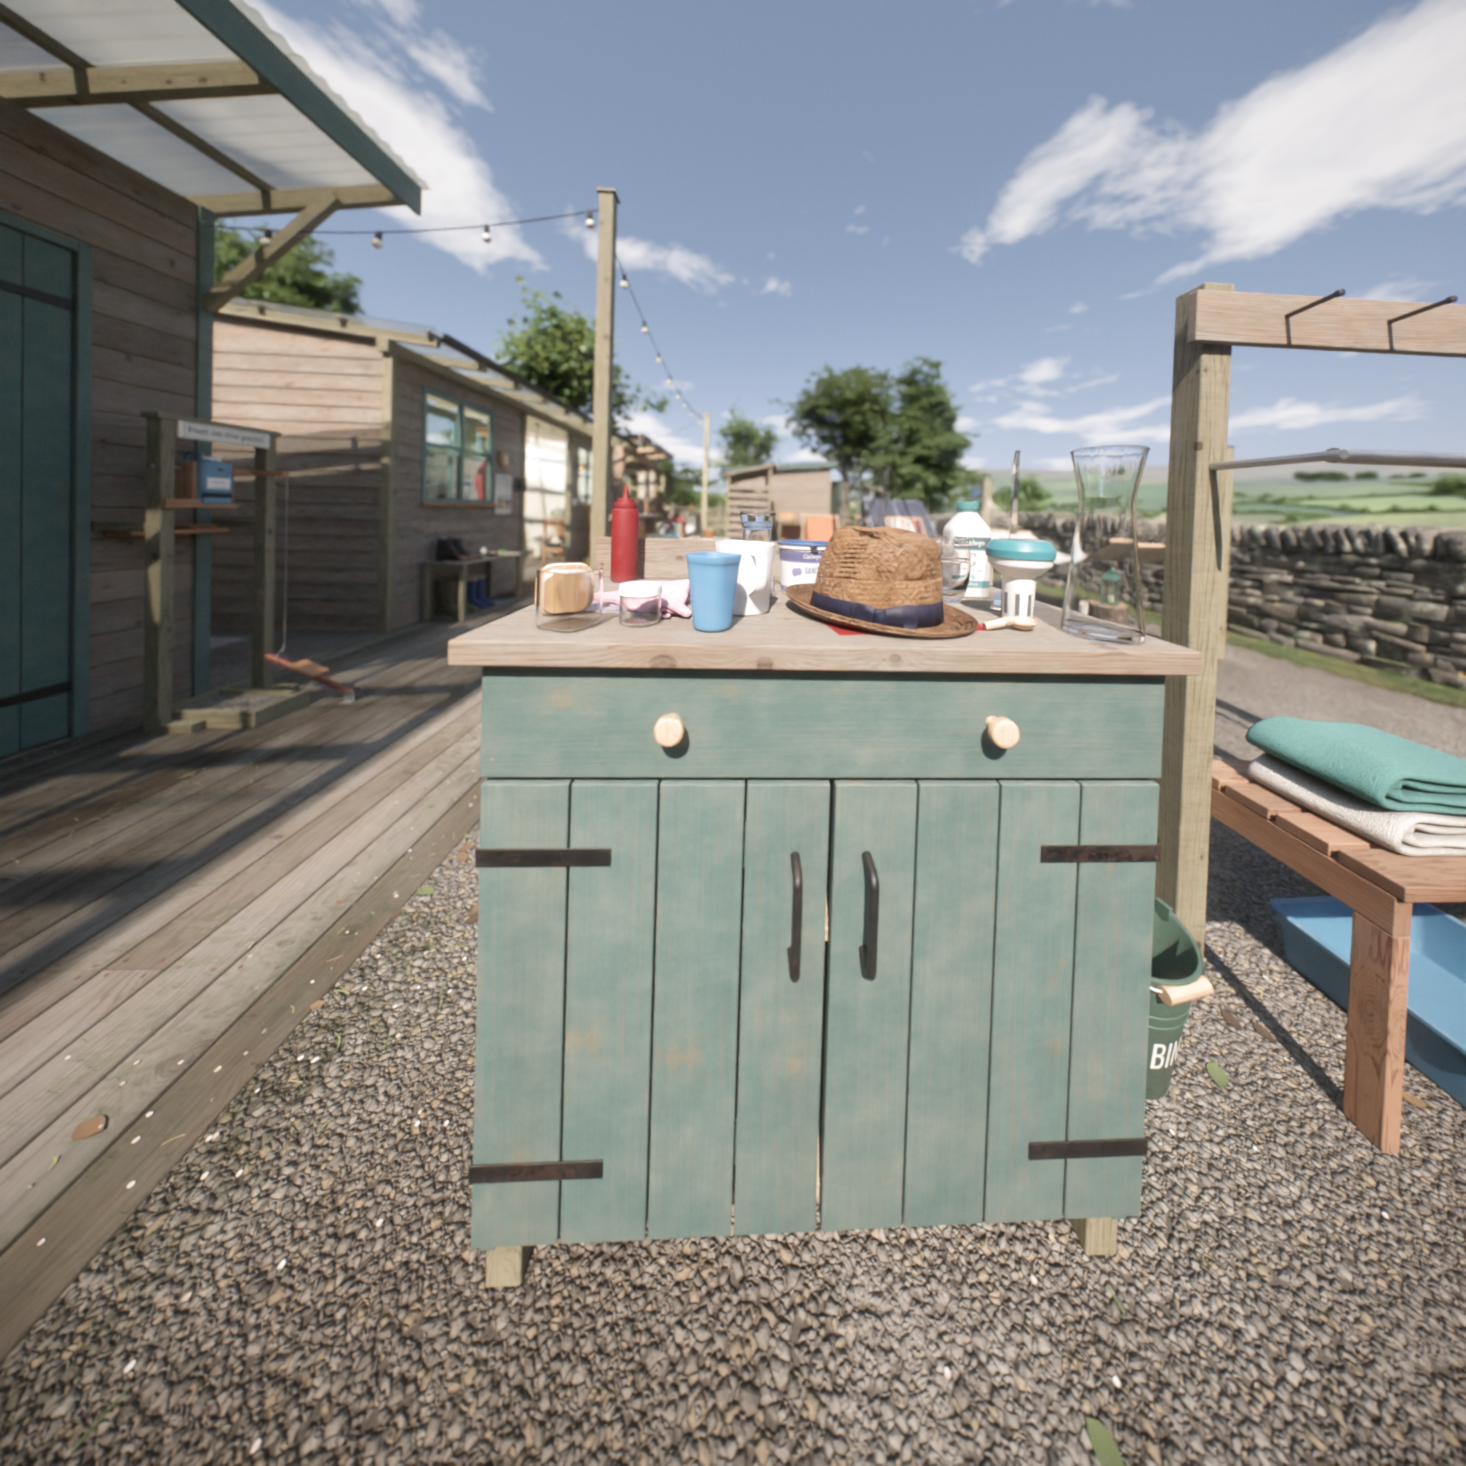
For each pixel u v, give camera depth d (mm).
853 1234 613
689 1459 465
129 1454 459
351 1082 756
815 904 543
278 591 3263
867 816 544
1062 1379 514
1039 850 556
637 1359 518
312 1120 709
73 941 977
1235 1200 655
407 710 2098
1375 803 780
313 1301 549
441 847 1274
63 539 1739
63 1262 571
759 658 515
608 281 2210
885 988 549
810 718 539
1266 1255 606
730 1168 543
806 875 542
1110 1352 532
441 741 1837
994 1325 547
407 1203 628
